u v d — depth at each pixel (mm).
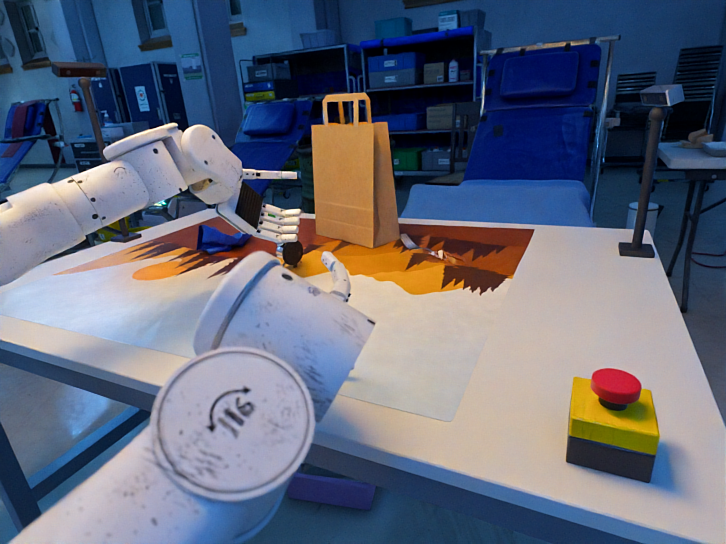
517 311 709
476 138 2389
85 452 1225
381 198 1064
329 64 5956
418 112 5703
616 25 5446
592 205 2262
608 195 4469
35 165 11503
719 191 4310
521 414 485
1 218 522
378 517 1216
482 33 4572
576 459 411
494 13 5949
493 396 516
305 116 2982
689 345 586
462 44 5200
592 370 550
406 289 818
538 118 2302
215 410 213
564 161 2117
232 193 747
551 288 781
